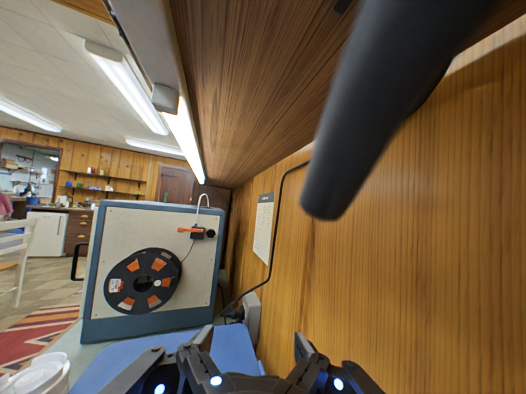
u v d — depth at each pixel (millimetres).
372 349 145
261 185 536
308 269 247
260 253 462
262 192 517
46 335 1224
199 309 590
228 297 809
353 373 88
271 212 417
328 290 203
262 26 96
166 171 3571
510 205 87
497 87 95
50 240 2523
